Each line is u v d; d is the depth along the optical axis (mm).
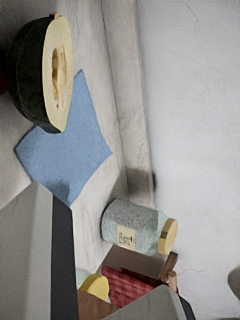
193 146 788
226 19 584
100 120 739
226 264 989
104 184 815
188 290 1160
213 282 1071
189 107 730
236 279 1013
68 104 528
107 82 731
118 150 841
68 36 495
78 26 602
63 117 511
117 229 812
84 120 682
